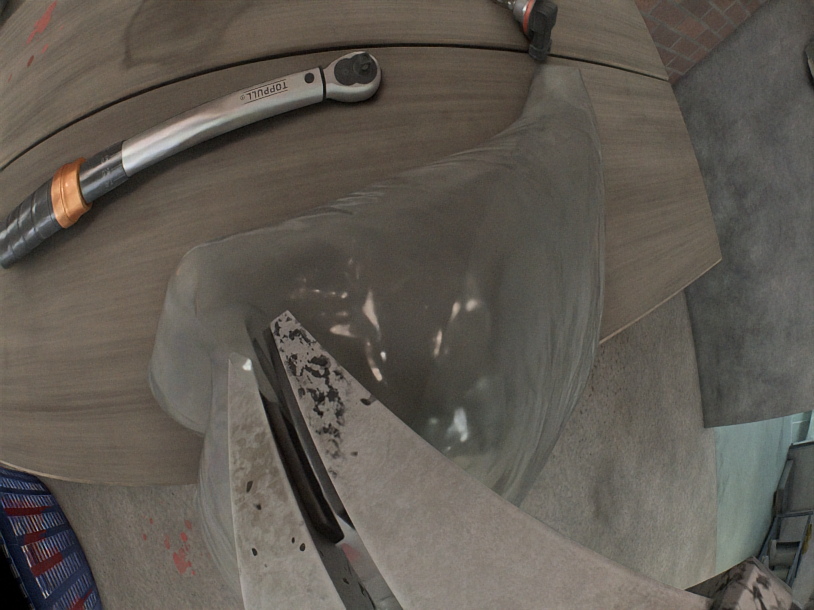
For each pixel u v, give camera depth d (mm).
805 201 833
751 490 1500
